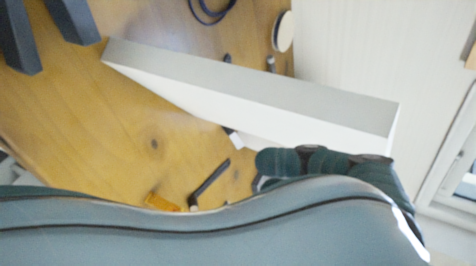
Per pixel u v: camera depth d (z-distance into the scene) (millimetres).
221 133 650
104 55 360
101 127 390
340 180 57
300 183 56
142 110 441
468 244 1225
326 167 104
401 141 915
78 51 336
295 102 267
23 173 1187
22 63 261
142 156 468
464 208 1233
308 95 265
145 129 457
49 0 281
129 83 408
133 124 434
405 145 919
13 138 305
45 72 313
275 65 784
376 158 96
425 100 782
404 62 738
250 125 420
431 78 734
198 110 465
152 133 472
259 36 670
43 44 304
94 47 351
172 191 560
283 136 407
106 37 360
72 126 356
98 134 389
